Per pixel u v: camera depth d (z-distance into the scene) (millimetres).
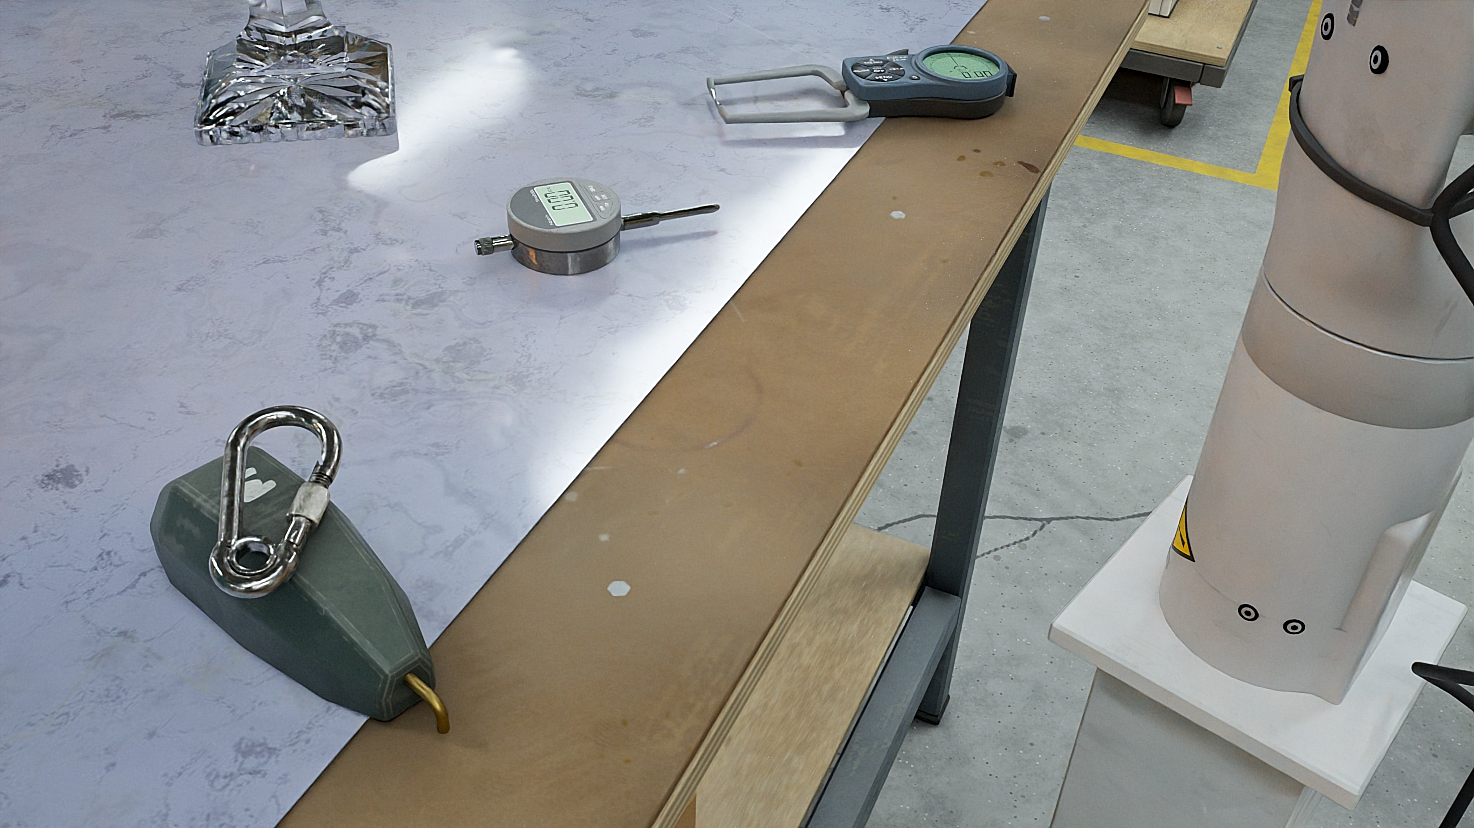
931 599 1372
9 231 708
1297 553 537
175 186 752
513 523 551
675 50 924
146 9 941
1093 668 1577
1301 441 512
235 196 746
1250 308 529
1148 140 2658
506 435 595
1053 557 1721
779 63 915
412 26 938
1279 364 508
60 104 824
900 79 852
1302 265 486
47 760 452
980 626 1622
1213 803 620
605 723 475
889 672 1294
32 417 591
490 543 541
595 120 837
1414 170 431
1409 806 1443
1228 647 579
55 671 481
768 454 594
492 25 945
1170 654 594
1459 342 470
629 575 533
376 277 689
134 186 750
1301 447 513
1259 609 559
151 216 726
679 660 499
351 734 465
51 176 755
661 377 633
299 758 456
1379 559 530
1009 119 866
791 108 862
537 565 535
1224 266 2296
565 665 495
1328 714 571
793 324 674
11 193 739
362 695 463
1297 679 575
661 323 667
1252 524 543
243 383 616
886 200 777
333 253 705
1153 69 2615
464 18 952
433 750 463
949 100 854
